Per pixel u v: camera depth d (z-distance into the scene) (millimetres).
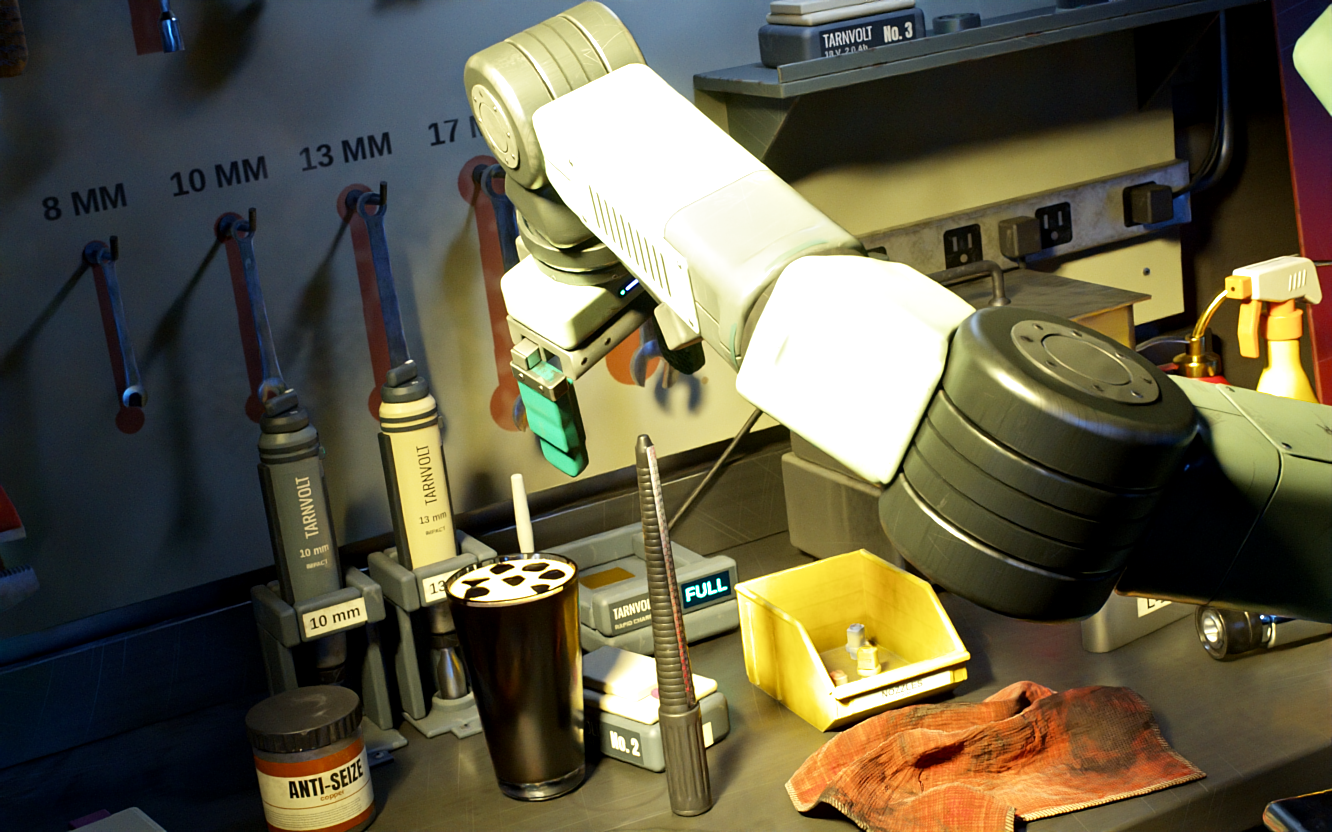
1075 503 788
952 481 804
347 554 1695
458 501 1695
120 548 1571
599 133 952
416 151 1621
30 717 1572
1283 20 1961
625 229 941
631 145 942
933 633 1497
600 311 1093
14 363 1509
